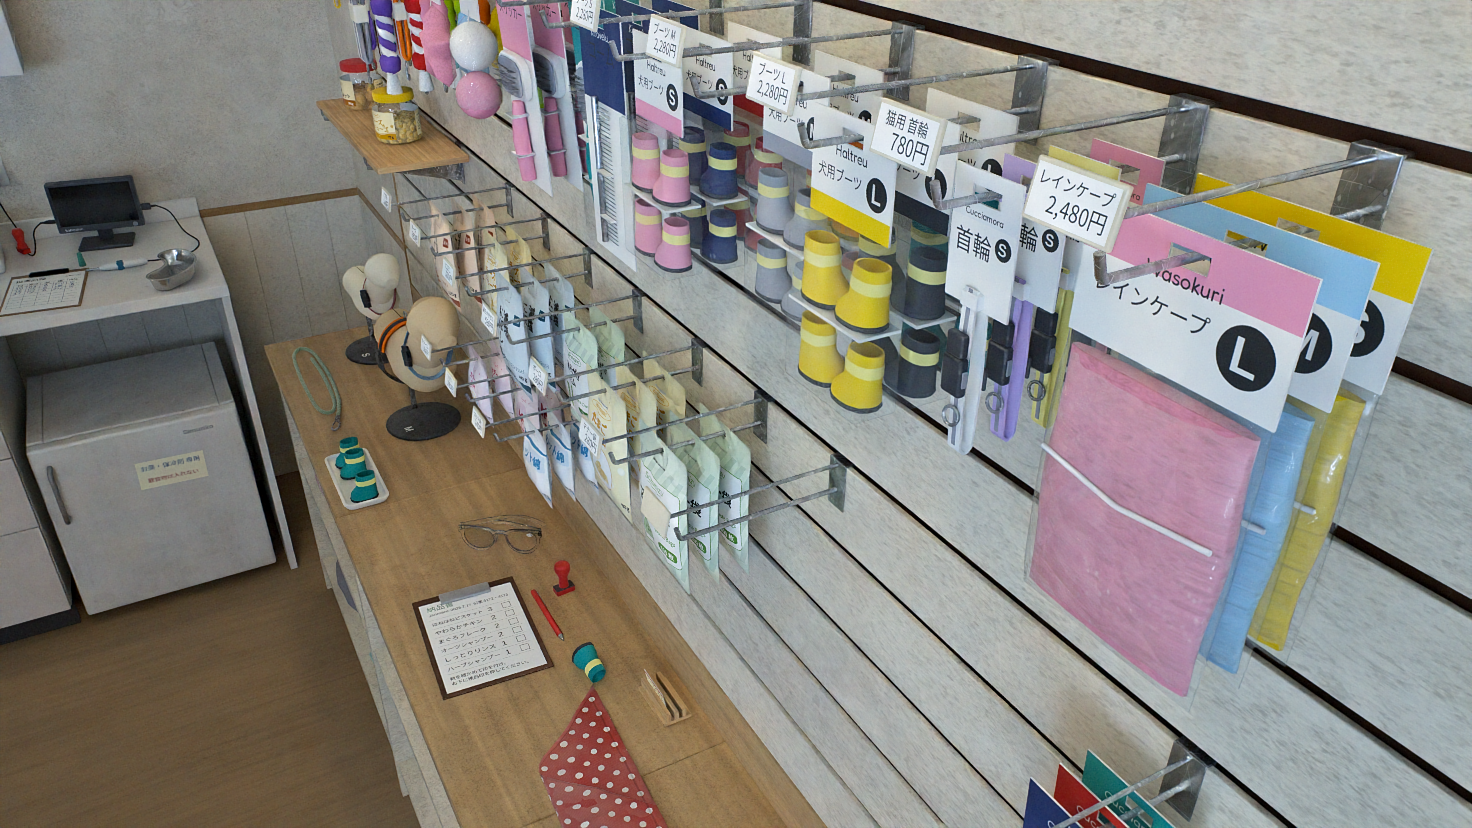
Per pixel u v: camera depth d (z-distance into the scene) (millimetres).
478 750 1461
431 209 1737
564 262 1585
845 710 1136
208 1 2719
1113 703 765
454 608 1709
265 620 2774
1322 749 619
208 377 2816
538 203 1624
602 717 1507
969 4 721
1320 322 468
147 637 2719
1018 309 590
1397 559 568
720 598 1369
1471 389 514
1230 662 555
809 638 1170
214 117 2839
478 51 1266
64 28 2601
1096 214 413
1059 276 564
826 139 630
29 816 2249
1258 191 568
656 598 1590
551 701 1540
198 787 2311
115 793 2298
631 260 1045
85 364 2952
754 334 1110
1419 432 525
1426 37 479
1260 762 661
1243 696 660
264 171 2957
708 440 1153
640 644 1643
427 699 1543
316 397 2312
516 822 1359
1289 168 550
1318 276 463
